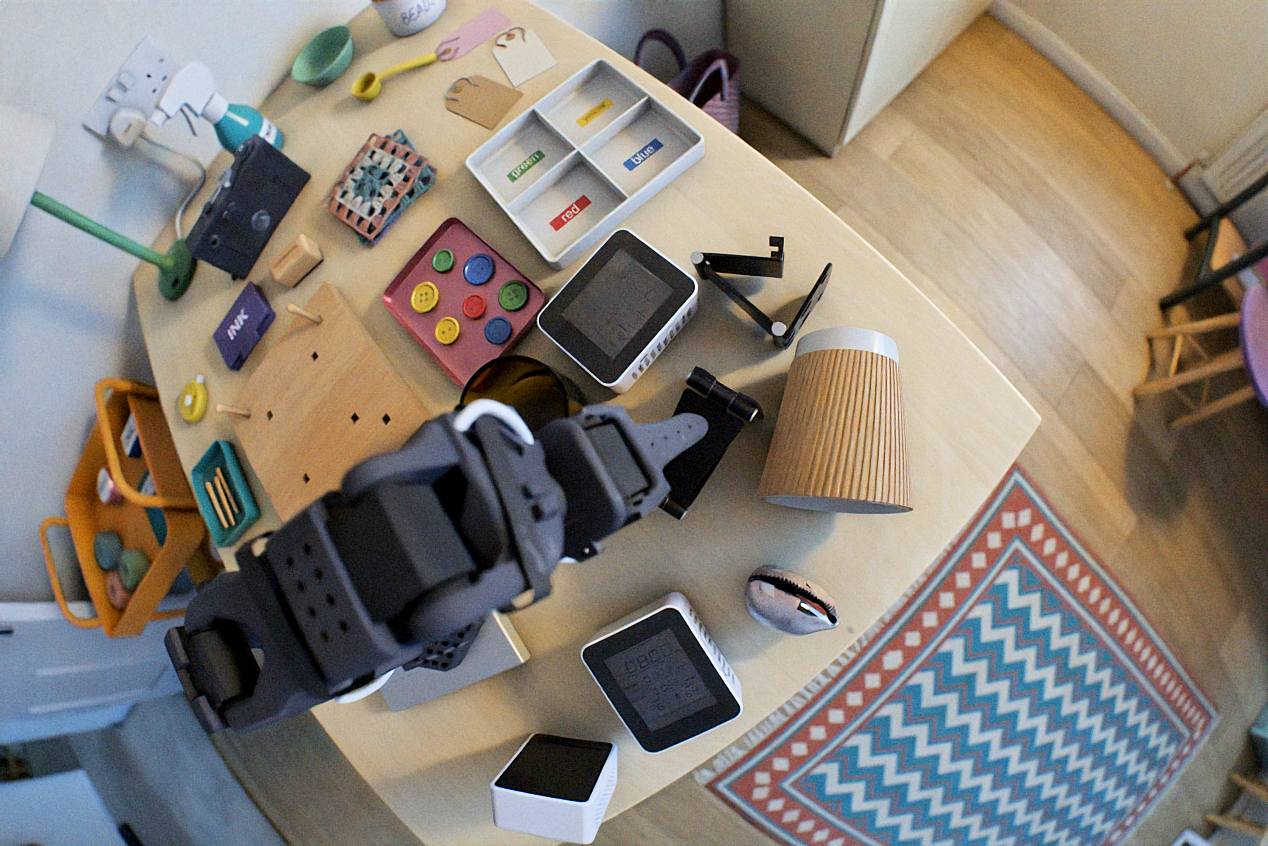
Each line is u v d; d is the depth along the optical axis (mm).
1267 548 742
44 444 542
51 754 1204
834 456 281
